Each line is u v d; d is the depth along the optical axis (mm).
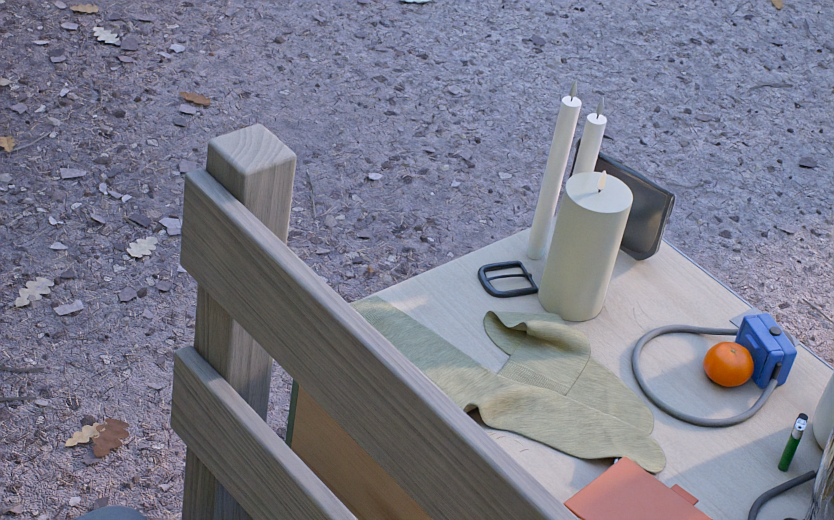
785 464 1582
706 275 1821
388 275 2831
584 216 1634
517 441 1566
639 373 1660
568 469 1547
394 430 1283
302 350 1356
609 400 1628
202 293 1515
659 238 1788
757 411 1645
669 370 1683
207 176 1417
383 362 1263
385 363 1262
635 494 1477
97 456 2398
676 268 1823
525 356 1659
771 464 1594
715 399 1658
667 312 1758
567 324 1717
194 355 1553
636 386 1656
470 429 1216
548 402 1609
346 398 1325
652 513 1462
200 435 1571
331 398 1345
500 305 1726
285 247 1355
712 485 1559
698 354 1710
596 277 1685
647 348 1706
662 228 1779
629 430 1596
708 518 1467
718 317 1764
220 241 1406
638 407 1626
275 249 1351
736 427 1629
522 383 1625
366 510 1654
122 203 2886
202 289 1512
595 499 1465
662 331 1723
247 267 1383
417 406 1244
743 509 1539
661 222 1776
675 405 1641
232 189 1403
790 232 3113
